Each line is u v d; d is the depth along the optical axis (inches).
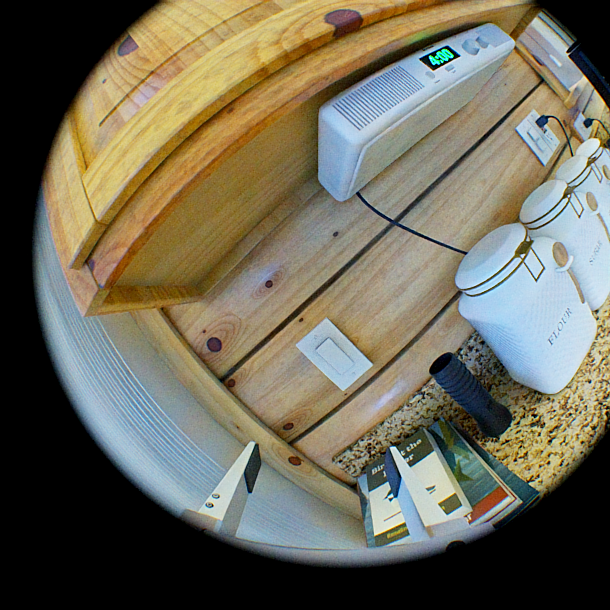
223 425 16.25
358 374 18.09
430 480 10.02
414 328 19.60
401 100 9.69
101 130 6.18
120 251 6.52
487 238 15.01
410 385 18.76
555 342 11.25
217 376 18.12
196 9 6.75
